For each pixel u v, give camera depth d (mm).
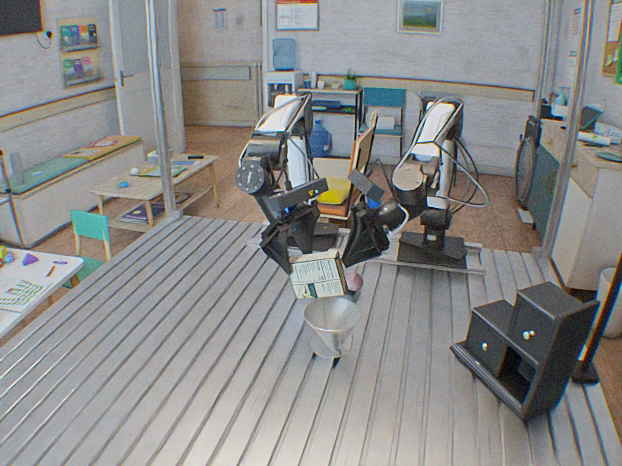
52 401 735
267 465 648
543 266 1227
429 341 949
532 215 3006
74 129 3606
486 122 4215
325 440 695
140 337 932
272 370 851
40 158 3256
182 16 5962
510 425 705
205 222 1507
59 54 3245
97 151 3445
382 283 1151
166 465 635
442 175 1124
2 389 744
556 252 2383
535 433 683
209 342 926
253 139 883
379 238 879
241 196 3765
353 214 889
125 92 3946
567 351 665
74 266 1680
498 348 784
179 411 743
